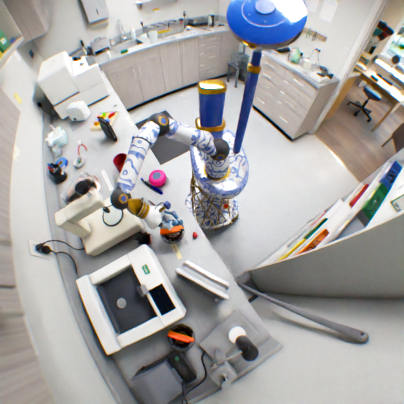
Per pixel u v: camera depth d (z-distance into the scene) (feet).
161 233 2.399
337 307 1.583
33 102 3.348
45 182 2.741
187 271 2.020
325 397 0.690
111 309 1.888
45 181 2.750
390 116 8.518
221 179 3.276
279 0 1.214
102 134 3.609
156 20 6.463
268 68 5.793
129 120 3.744
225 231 5.610
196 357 1.878
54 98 3.394
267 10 1.283
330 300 1.831
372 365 0.654
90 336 1.780
